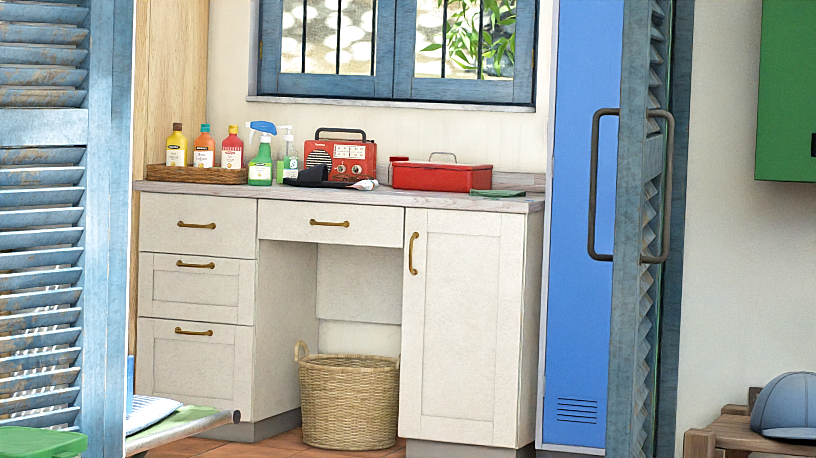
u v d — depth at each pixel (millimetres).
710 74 3298
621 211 2834
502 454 6236
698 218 3318
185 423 4376
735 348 3310
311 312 6865
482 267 6180
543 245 6206
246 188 6400
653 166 3066
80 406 3648
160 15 6675
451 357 6231
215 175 6463
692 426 3341
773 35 3134
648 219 3100
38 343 3557
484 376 6198
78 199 3626
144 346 6579
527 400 6247
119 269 3773
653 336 3287
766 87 3142
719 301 3314
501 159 6679
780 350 3285
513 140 6662
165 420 4507
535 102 6702
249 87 6987
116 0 3702
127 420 4388
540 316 6223
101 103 3634
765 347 3293
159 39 6679
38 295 3534
